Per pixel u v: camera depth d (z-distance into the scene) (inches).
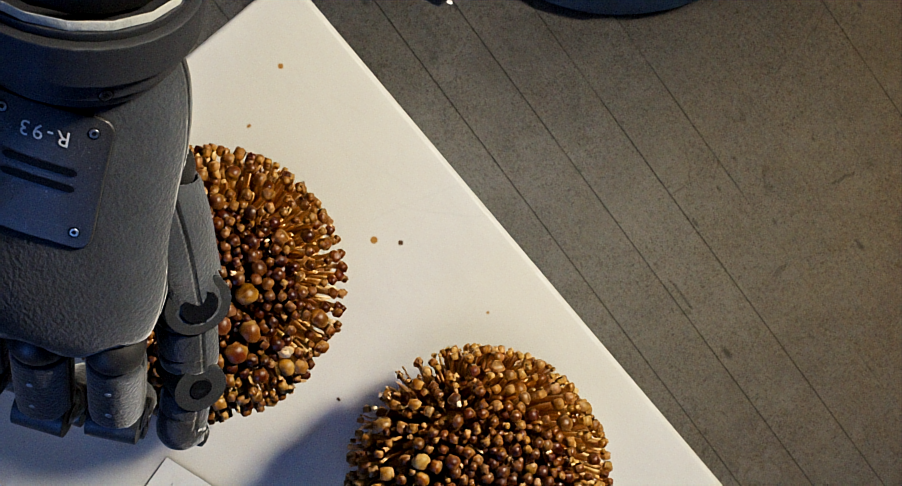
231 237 19.75
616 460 26.11
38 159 10.97
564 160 55.19
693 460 26.37
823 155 57.04
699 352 56.83
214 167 20.41
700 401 57.02
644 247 56.06
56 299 11.79
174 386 13.51
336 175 24.76
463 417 20.89
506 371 21.51
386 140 24.86
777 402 57.60
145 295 12.07
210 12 52.36
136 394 13.23
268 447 24.96
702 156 56.16
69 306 11.83
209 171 20.44
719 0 55.74
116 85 10.28
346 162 24.77
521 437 20.74
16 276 11.67
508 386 21.18
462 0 53.96
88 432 13.83
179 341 13.23
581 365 25.84
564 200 55.33
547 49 54.70
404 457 20.80
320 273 21.84
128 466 24.56
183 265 12.35
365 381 25.16
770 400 57.54
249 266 20.81
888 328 58.17
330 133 24.68
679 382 56.79
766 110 56.46
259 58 24.36
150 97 11.01
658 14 55.35
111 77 10.01
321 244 20.76
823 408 57.97
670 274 56.34
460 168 54.50
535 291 25.57
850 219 57.48
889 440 58.60
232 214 20.23
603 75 55.18
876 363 58.21
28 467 24.26
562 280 55.58
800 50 56.50
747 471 57.62
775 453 57.77
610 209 55.68
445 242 25.20
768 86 56.39
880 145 57.43
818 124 56.90
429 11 53.78
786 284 57.24
